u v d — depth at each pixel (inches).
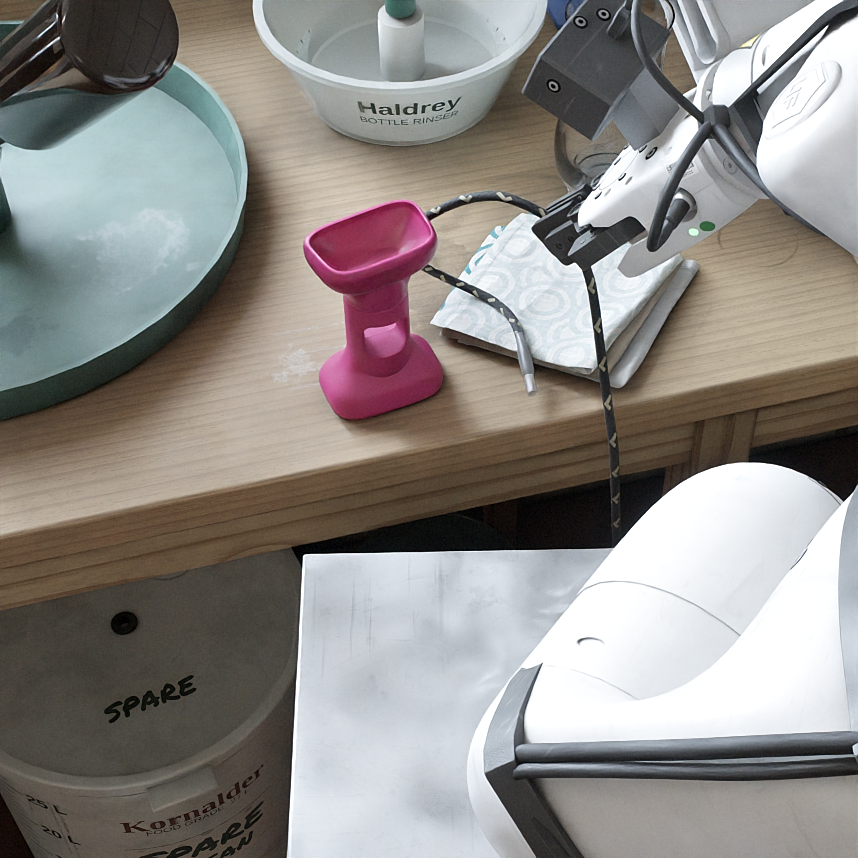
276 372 42.91
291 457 41.01
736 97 31.27
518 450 42.07
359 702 35.32
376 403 41.42
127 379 42.85
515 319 42.72
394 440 41.30
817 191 26.93
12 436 41.65
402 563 37.70
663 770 18.19
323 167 48.22
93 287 44.78
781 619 18.55
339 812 33.63
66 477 40.74
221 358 43.28
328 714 35.14
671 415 42.61
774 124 27.33
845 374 43.19
